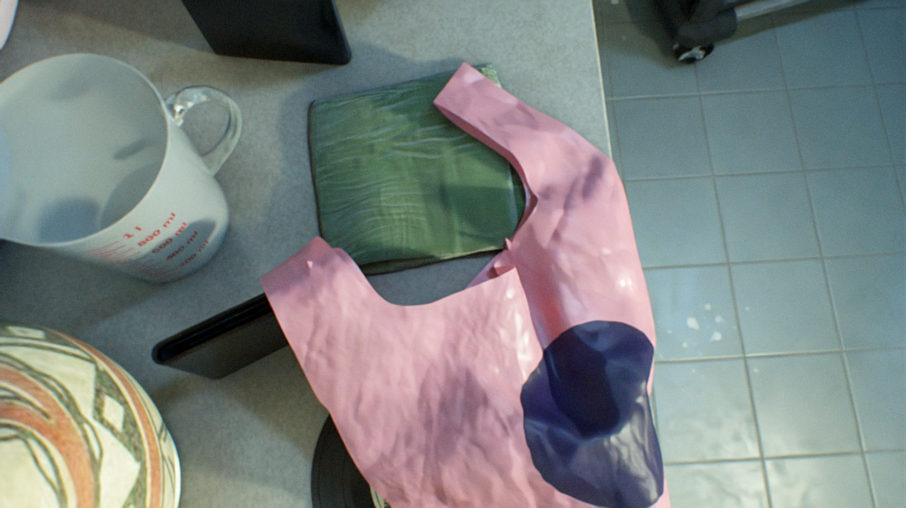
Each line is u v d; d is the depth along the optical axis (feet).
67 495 0.982
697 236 4.771
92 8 1.885
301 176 1.744
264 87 1.814
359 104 1.760
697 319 4.613
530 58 1.829
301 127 1.781
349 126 1.739
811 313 4.616
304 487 1.540
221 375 1.582
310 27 1.670
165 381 1.607
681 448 4.388
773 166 4.907
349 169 1.708
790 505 4.288
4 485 0.851
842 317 4.607
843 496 4.300
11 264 1.688
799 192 4.852
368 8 1.876
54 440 0.997
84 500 1.020
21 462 0.905
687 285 4.677
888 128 4.979
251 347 1.490
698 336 4.582
